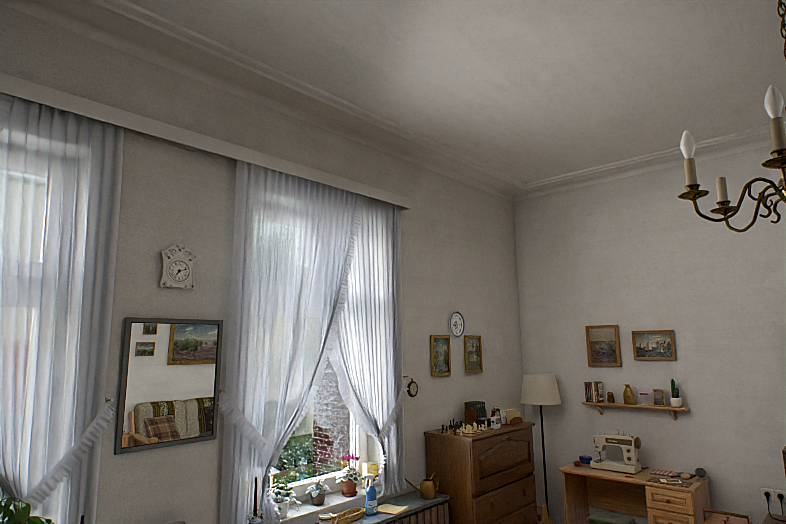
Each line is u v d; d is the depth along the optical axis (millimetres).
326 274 3471
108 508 2434
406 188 4373
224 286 3013
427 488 3762
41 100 2328
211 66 2993
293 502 3414
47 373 2299
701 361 4357
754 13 2590
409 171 4431
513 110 3616
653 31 2724
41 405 2258
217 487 2836
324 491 3403
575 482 4686
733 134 4076
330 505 3380
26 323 2262
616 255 4924
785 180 1111
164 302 2744
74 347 2384
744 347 4167
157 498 2600
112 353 2527
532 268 5497
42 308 2290
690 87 3329
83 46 2602
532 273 5491
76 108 2431
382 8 2505
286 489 3176
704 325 4371
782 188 1279
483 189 5298
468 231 4998
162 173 2822
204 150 3025
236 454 2889
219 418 2892
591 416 4915
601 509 4764
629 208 4891
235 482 2874
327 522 3097
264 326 3095
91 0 2389
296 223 3372
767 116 3777
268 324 3114
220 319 2969
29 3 2426
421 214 4482
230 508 2830
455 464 3918
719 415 4230
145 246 2707
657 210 4722
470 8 2514
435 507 3730
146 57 2833
